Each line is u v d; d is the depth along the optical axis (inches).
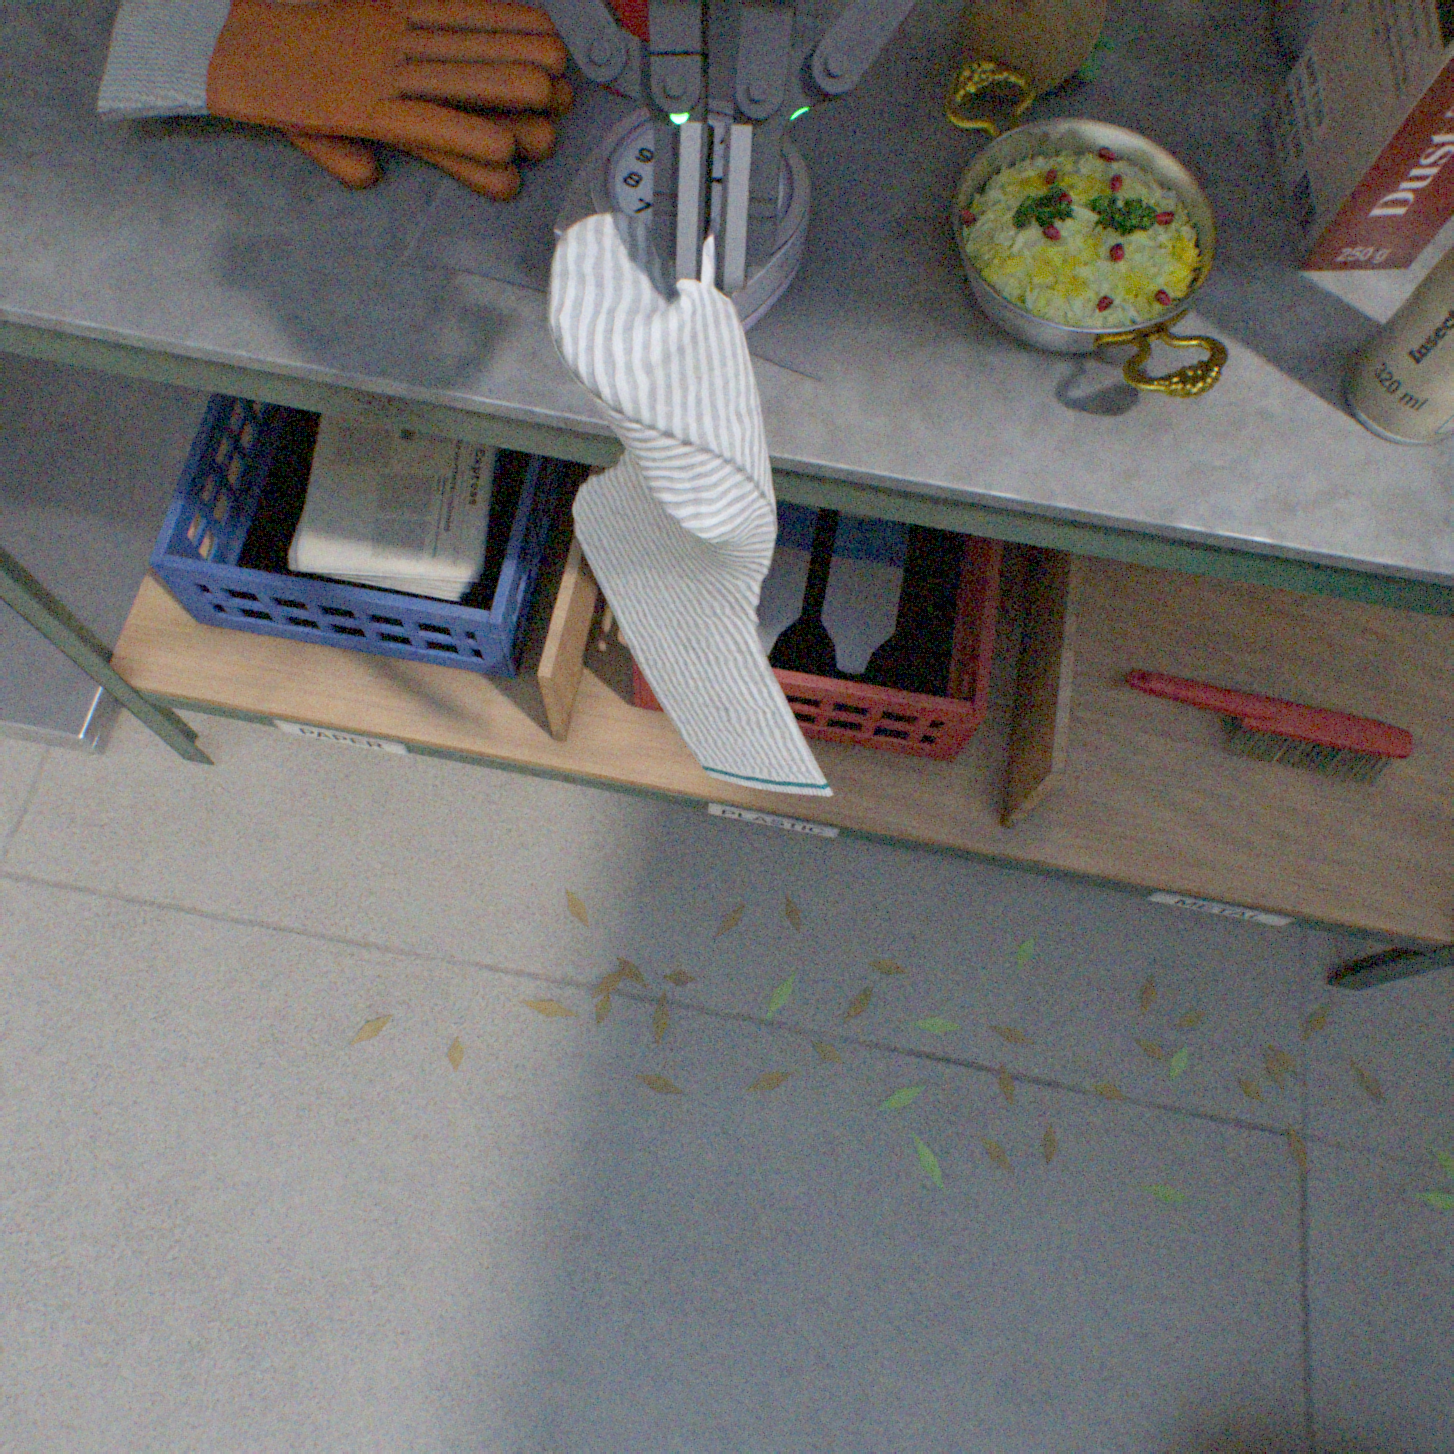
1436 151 23.43
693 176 11.57
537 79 25.12
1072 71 26.15
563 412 24.37
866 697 42.45
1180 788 47.30
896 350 25.16
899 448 24.31
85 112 26.65
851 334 25.27
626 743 47.26
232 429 47.49
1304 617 50.13
